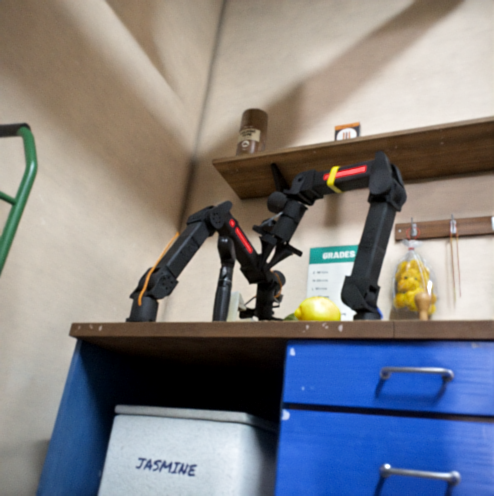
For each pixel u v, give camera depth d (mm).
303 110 2026
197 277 1874
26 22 1343
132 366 1322
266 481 1065
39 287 1323
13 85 1289
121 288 1639
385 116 1851
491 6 1877
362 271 1075
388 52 1980
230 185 1859
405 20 2018
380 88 1918
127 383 1298
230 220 1396
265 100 2138
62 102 1447
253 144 1829
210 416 1047
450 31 1902
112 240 1613
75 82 1503
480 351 794
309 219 1788
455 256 1521
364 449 799
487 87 1732
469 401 770
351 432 818
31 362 1282
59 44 1452
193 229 1273
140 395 1346
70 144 1466
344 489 786
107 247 1588
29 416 1265
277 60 2217
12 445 1213
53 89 1418
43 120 1375
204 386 1635
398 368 796
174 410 1094
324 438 831
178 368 1372
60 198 1415
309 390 876
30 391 1273
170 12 2053
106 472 1106
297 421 861
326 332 898
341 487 789
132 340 1104
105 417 1212
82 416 1141
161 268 1153
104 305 1556
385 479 769
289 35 2257
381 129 1833
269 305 1511
